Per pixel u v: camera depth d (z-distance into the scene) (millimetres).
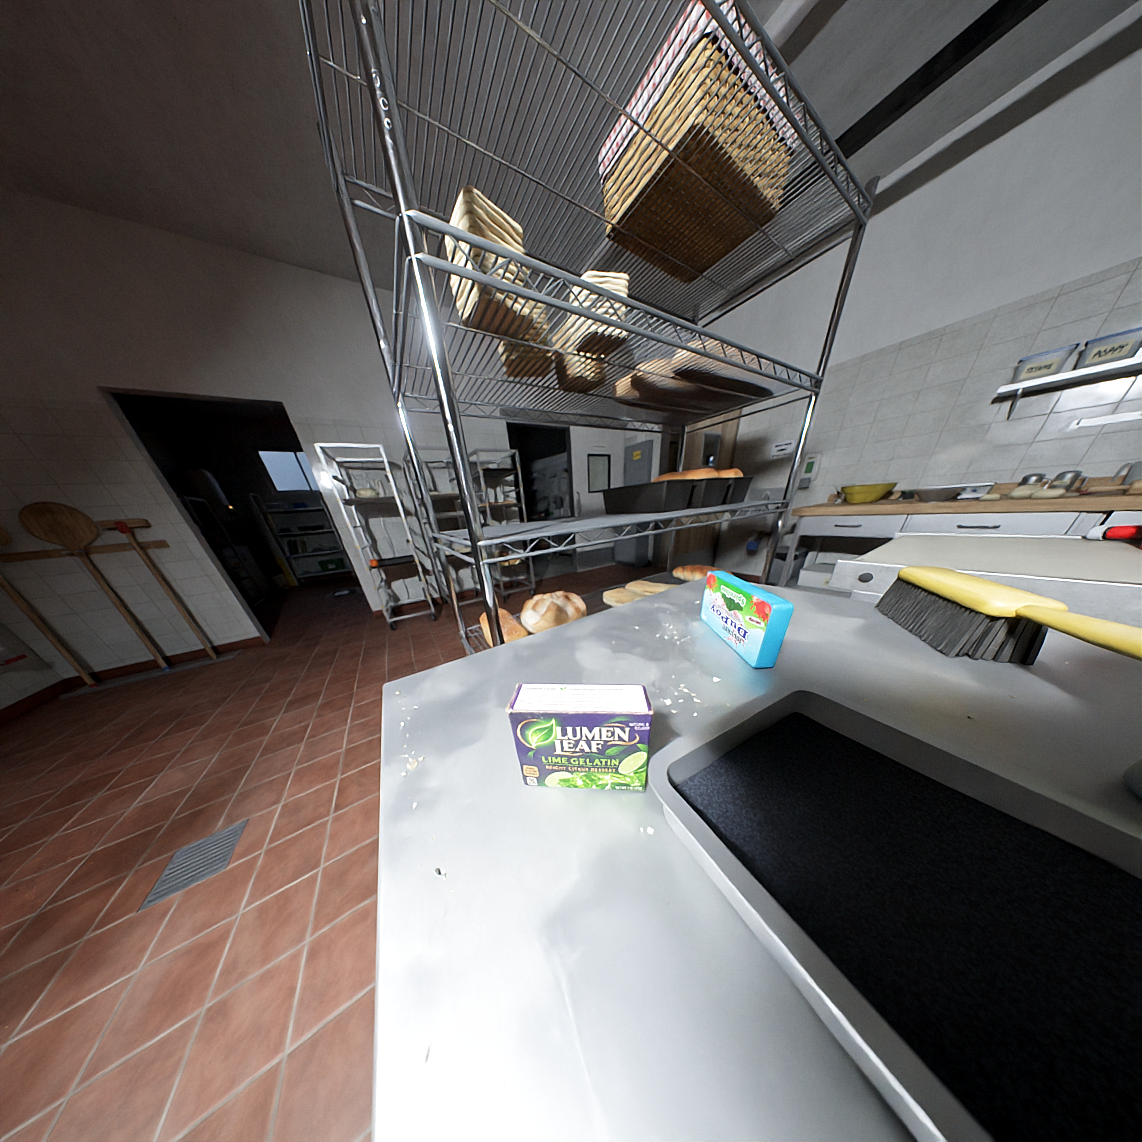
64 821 1116
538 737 161
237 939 748
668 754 155
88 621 2117
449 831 163
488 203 363
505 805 175
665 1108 84
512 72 1258
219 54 1144
